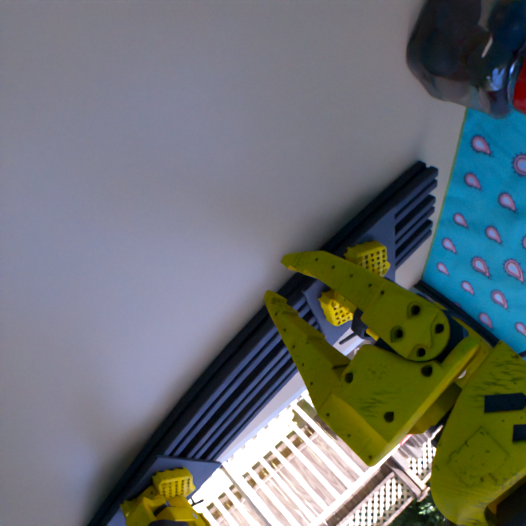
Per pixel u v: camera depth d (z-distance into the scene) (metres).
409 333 0.089
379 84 0.158
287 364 0.396
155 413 0.325
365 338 0.269
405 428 0.099
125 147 0.118
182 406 0.335
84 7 0.052
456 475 0.098
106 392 0.253
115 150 0.116
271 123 0.153
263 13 0.085
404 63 0.146
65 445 0.258
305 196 0.227
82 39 0.062
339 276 0.113
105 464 0.323
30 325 0.159
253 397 0.409
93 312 0.189
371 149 0.218
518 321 0.410
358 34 0.114
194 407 0.329
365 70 0.142
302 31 0.102
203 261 0.221
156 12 0.066
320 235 0.280
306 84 0.137
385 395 0.100
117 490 0.361
